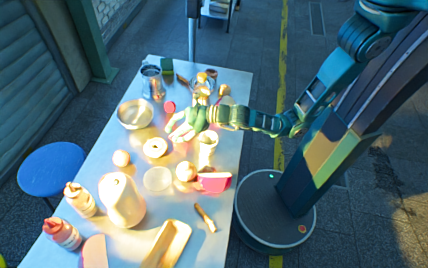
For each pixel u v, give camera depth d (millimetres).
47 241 760
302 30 3505
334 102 1061
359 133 979
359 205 1963
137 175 909
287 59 3073
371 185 2077
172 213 833
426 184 2118
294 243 1515
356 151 1058
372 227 1864
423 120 2562
